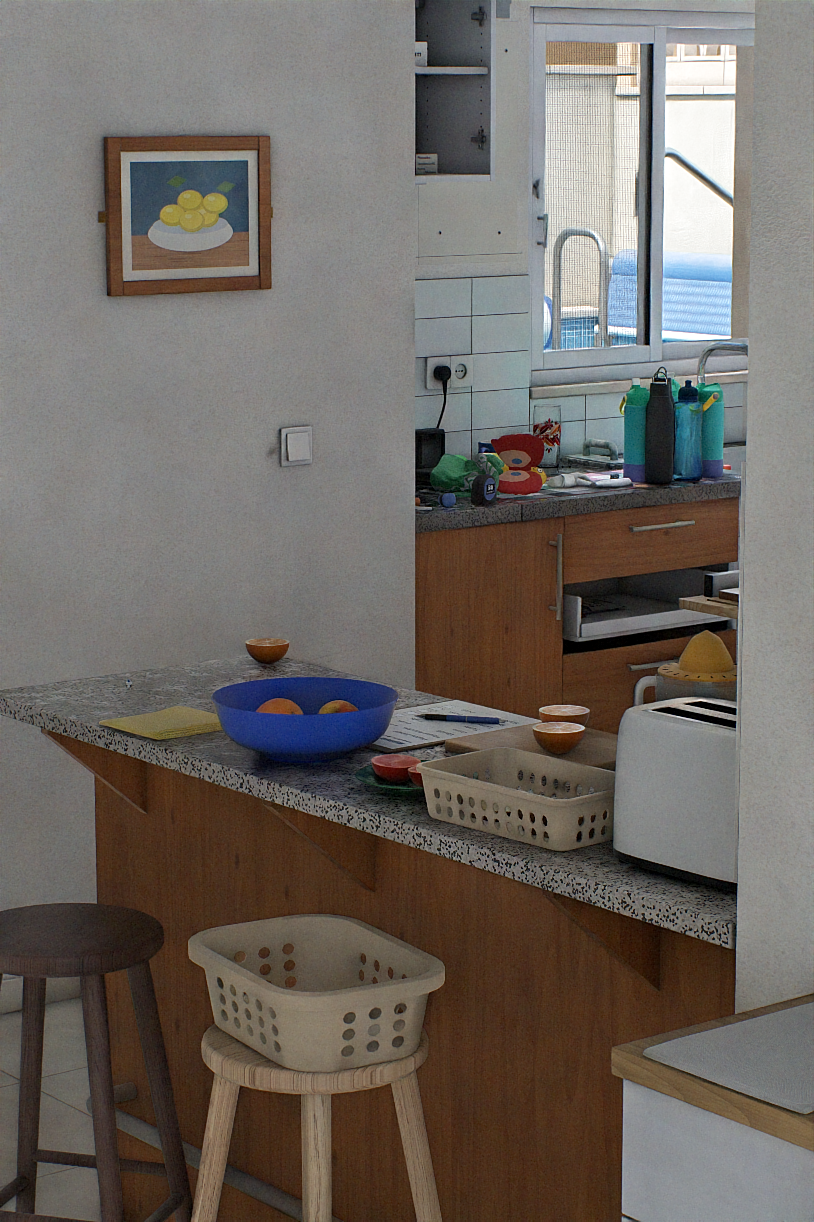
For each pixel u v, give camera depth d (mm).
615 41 7752
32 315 5738
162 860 4584
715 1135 2872
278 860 4325
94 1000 4071
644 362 8002
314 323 6170
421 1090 4102
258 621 6187
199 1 5879
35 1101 4354
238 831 4402
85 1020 4078
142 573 5986
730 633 7421
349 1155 4262
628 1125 2976
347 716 4000
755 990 3241
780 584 3140
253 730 4015
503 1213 3982
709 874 3395
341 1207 4293
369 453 6311
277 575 6202
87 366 5834
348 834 4093
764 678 3175
